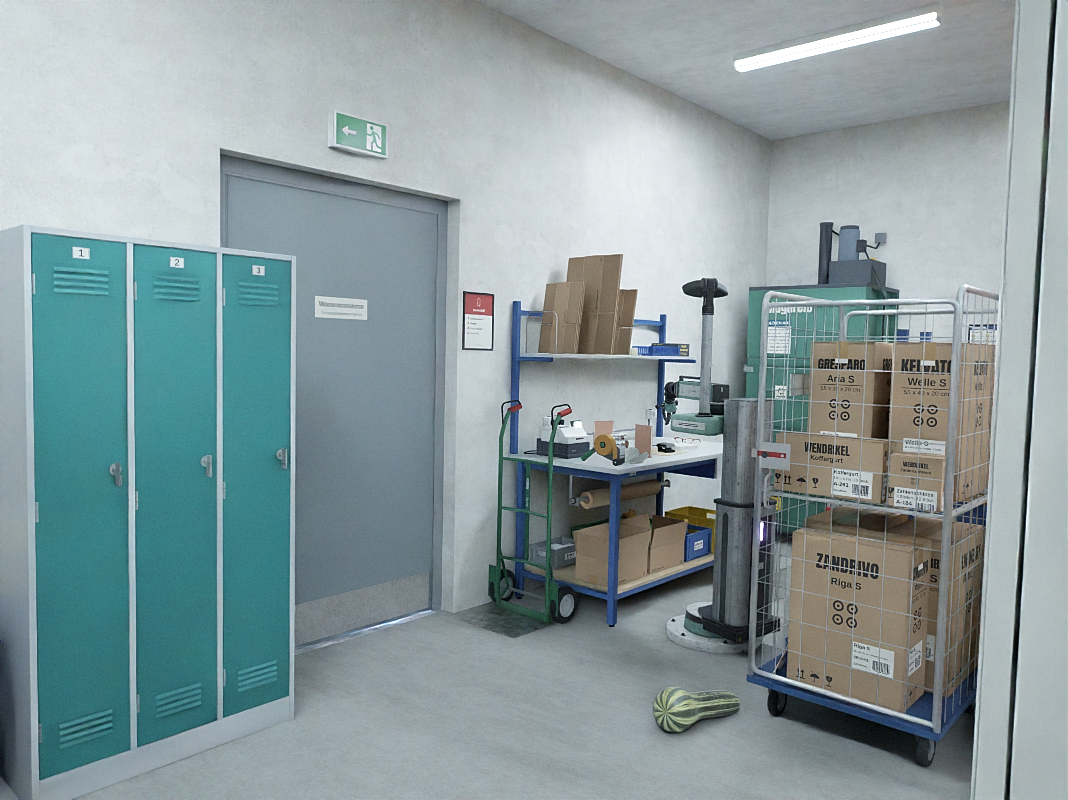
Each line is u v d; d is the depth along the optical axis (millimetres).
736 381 6725
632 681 3569
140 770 2700
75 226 2917
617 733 3077
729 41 4787
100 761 2600
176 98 3160
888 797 2671
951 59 4991
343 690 3406
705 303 3903
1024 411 401
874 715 2874
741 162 6576
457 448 4392
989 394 3239
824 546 3036
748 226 6728
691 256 6082
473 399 4461
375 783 2685
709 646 3928
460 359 4371
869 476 2939
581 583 4441
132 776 2681
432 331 4347
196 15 3200
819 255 6284
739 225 6611
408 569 4317
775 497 6261
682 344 5553
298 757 2843
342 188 3862
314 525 3863
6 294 2478
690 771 2809
